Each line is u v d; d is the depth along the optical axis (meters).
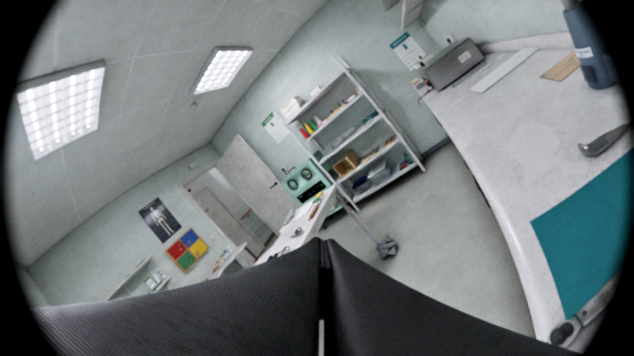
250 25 1.853
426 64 1.397
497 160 0.386
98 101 0.980
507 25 0.651
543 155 0.273
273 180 3.619
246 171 3.740
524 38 0.572
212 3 1.216
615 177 0.115
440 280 1.239
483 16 0.802
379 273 0.051
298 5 2.073
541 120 0.327
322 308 0.055
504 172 0.344
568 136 0.233
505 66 0.672
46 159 0.791
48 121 0.663
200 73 1.916
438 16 1.452
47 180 0.885
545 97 0.352
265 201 3.909
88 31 0.572
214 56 1.790
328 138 3.290
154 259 2.352
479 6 0.755
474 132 0.551
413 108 2.710
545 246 0.177
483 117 0.568
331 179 3.107
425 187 2.340
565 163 0.216
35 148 0.622
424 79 1.447
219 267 2.797
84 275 1.489
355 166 2.963
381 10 2.256
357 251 2.327
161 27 1.045
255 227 5.472
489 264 1.024
